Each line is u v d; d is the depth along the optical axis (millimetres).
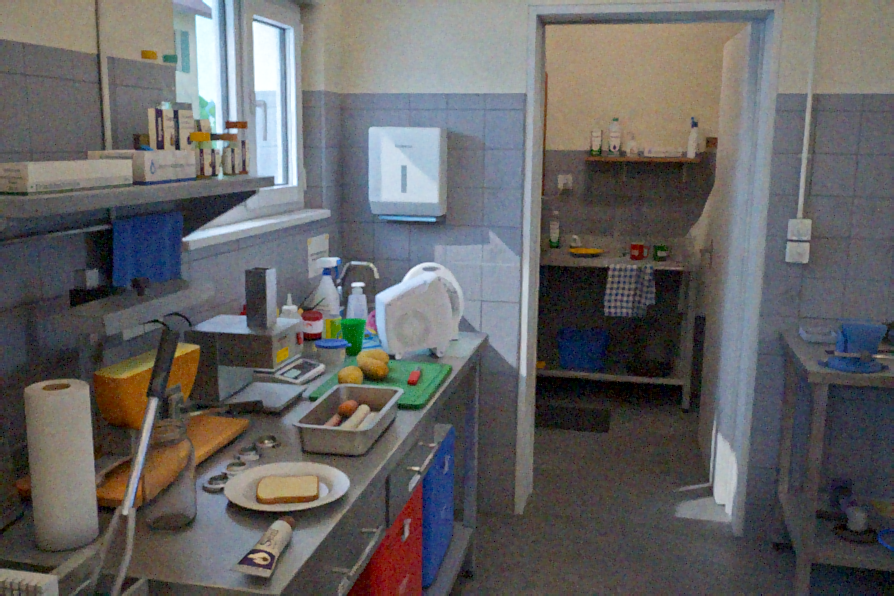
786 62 3138
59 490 1374
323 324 2712
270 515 1533
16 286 1726
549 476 4093
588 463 4263
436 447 2108
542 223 5632
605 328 5664
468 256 3512
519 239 3454
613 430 4754
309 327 2581
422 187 3369
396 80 3457
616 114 5413
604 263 4995
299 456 1818
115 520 1289
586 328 5589
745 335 3463
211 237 2464
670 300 5542
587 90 5425
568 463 4260
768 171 3217
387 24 3425
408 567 2386
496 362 3565
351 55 3478
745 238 3566
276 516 1529
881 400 3265
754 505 3439
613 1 3229
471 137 3424
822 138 3150
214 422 1935
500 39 3342
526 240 3457
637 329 5620
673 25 5250
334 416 1991
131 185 1669
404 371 2435
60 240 1851
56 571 1152
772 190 3218
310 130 3362
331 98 3406
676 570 3209
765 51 3307
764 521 3441
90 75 1922
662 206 5451
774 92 3165
